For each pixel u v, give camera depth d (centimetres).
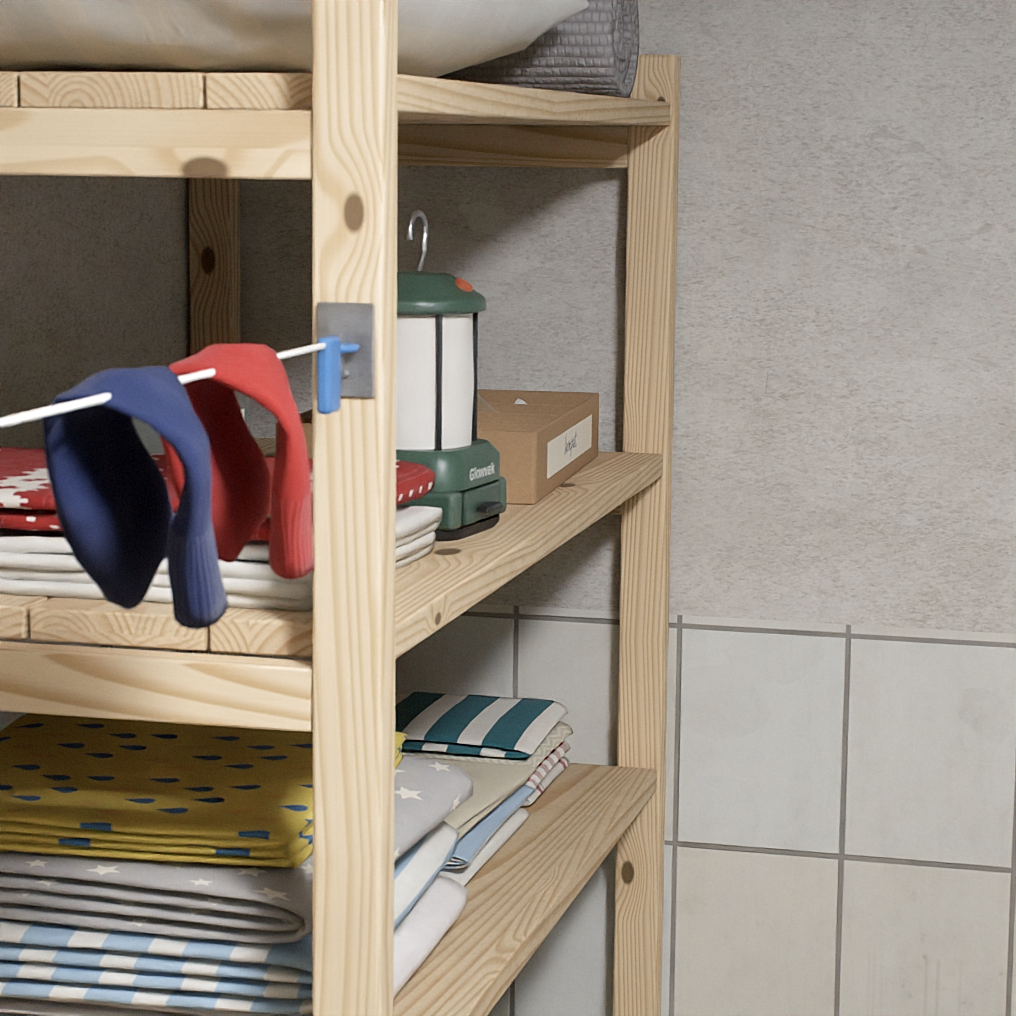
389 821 136.8
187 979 146.8
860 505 216.2
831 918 222.0
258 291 226.9
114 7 140.3
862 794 219.7
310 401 227.2
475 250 221.4
